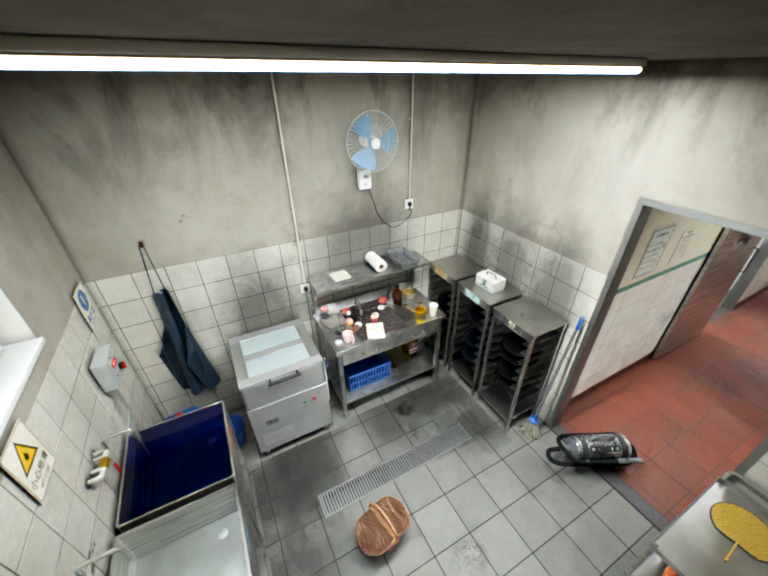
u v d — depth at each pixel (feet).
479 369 11.713
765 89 4.798
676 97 5.676
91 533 4.977
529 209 8.879
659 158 6.104
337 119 8.088
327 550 7.618
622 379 11.926
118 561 5.247
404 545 7.702
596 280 7.758
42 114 5.783
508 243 9.834
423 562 7.434
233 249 8.379
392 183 9.608
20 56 2.227
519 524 8.066
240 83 6.873
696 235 9.339
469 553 7.575
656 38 2.409
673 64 5.601
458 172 10.521
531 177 8.573
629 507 8.387
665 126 5.908
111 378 6.519
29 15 1.521
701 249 10.026
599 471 9.149
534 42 2.711
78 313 6.556
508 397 10.695
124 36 2.337
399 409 10.836
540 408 9.593
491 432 10.145
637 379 11.927
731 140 5.232
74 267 6.963
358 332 9.684
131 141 6.499
